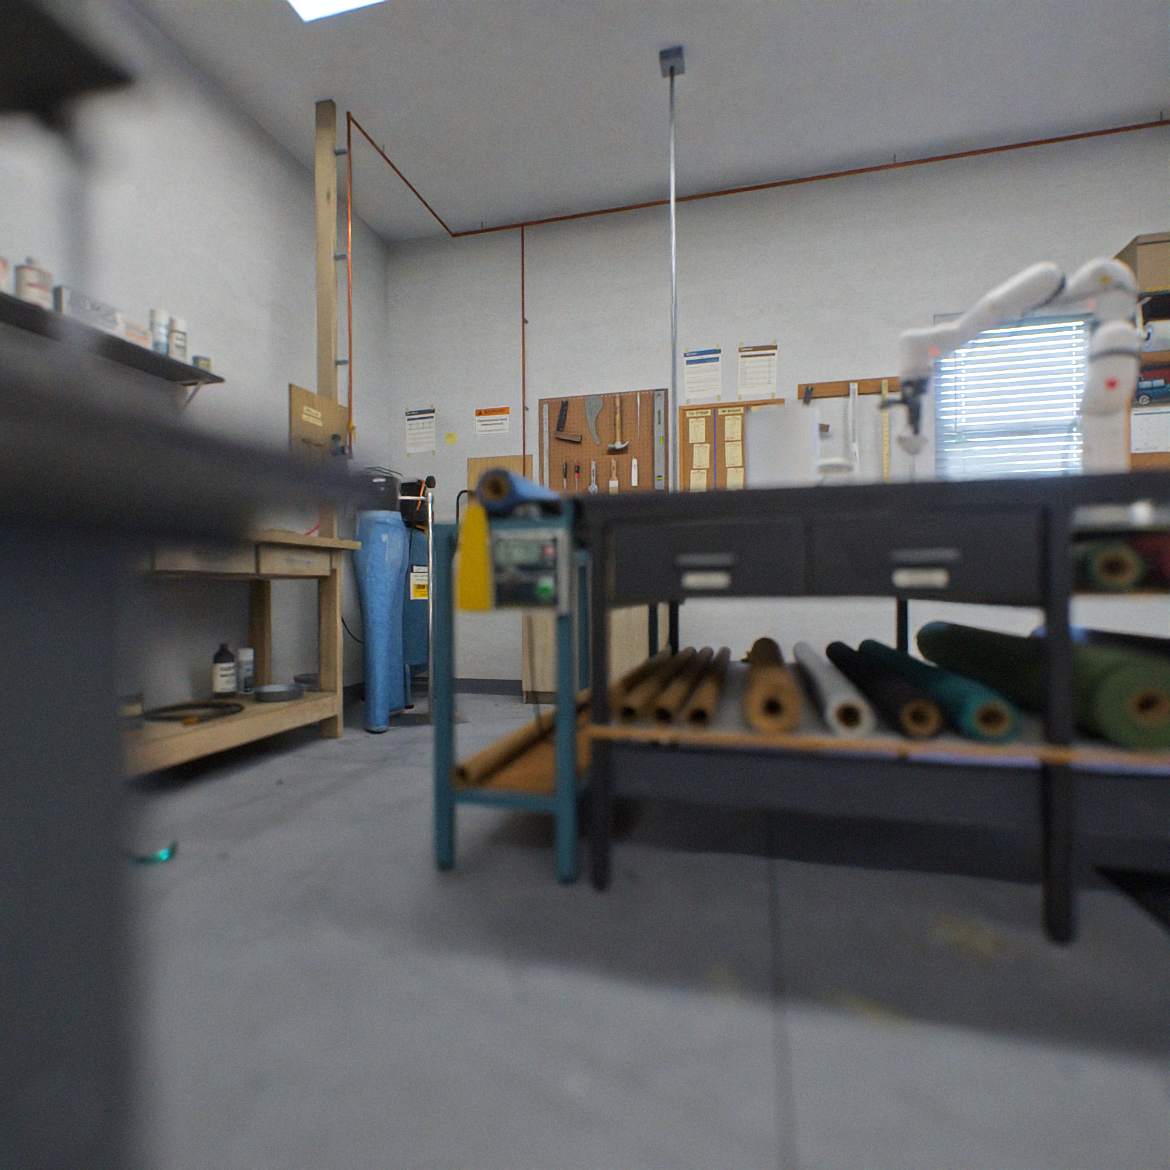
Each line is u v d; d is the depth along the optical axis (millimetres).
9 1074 251
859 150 3437
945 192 3463
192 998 1071
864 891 1432
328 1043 963
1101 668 1210
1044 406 3377
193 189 2831
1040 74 2933
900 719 1285
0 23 321
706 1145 783
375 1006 1048
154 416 254
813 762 1358
